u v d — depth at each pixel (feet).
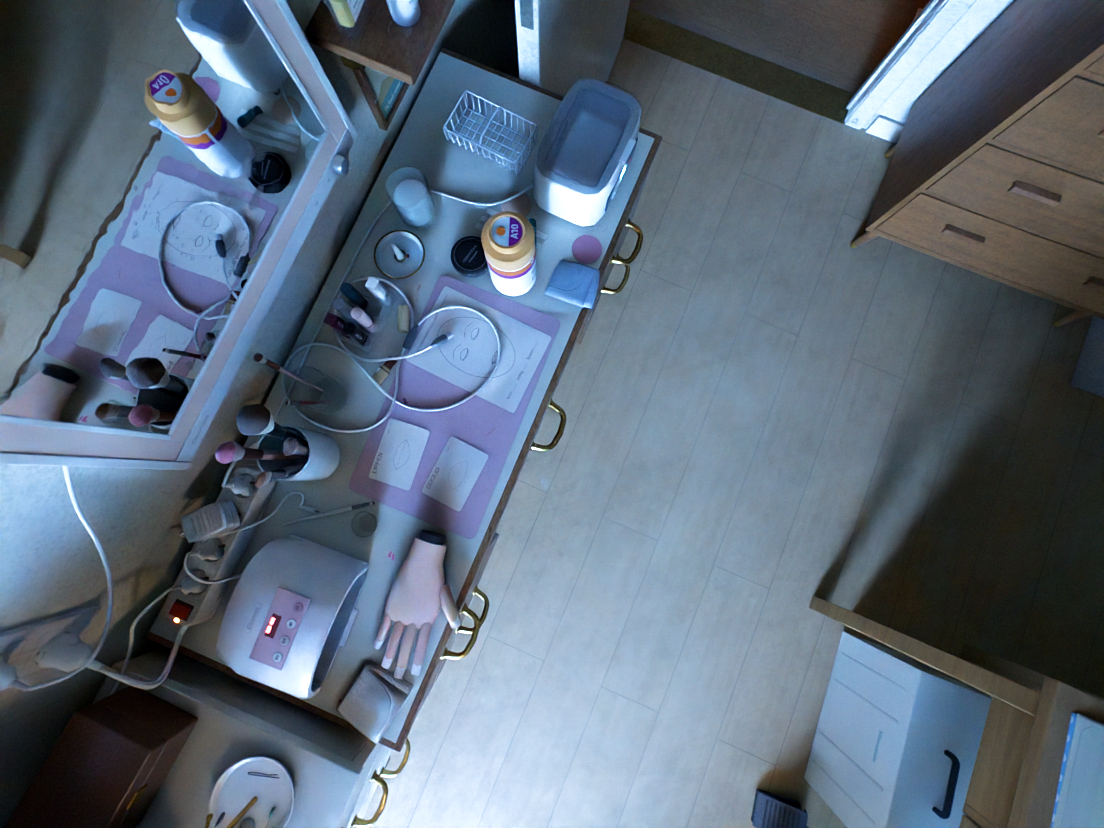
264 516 2.634
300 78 1.956
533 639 4.962
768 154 5.615
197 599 2.449
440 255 2.817
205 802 2.348
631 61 5.735
